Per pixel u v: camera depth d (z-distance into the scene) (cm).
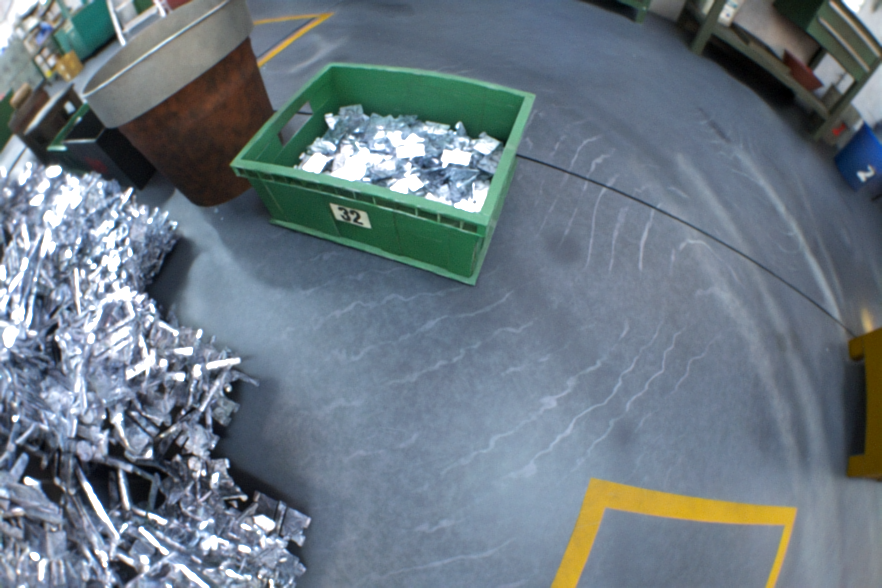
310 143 54.7
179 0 131.9
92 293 19.1
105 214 42.1
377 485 41.4
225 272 51.8
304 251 53.5
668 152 67.5
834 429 42.7
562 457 43.4
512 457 43.4
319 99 50.8
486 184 52.0
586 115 69.7
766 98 99.2
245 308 49.6
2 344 12.9
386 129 52.0
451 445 43.8
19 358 15.7
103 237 39.8
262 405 44.3
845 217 72.4
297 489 40.4
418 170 50.6
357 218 45.8
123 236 41.4
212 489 32.2
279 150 47.4
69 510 12.7
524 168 61.4
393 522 39.6
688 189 63.2
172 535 17.7
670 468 42.4
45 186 41.6
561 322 50.5
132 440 22.6
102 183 41.4
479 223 36.1
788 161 77.4
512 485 42.0
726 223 60.6
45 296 19.0
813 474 39.4
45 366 18.7
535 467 42.9
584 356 48.7
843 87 73.9
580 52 84.2
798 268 58.3
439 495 41.3
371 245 52.6
